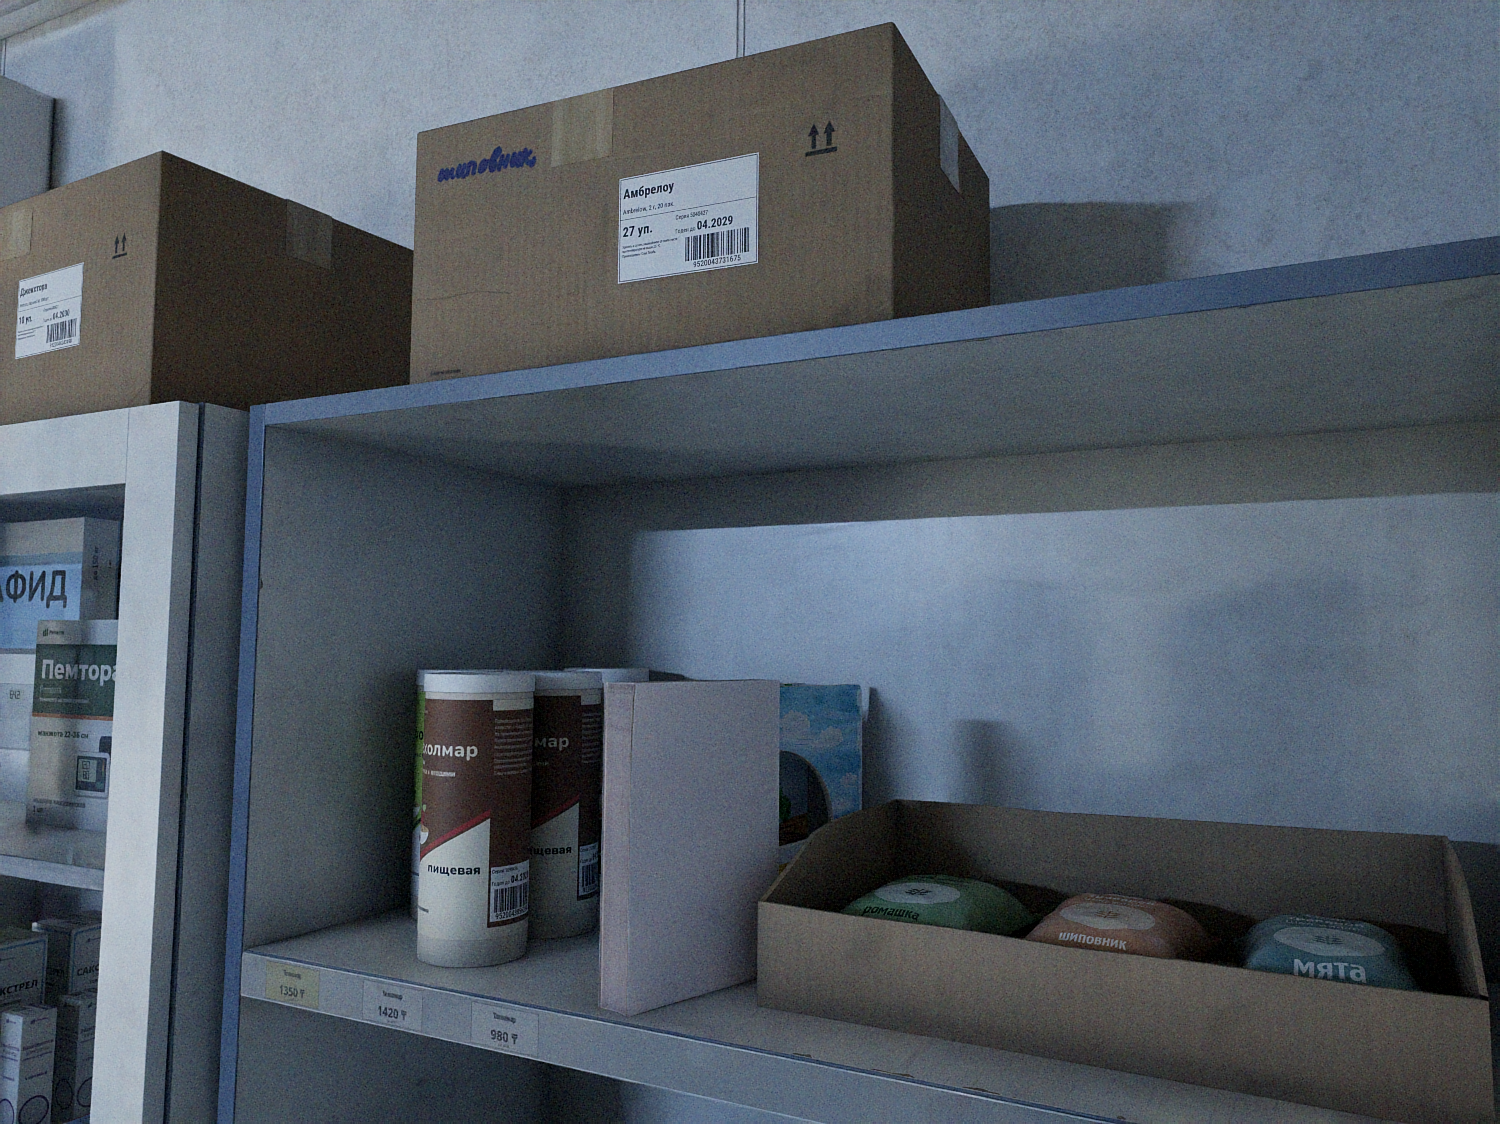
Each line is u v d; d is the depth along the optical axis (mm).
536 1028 662
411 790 930
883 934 637
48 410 969
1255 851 756
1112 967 579
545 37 1195
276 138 1384
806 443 865
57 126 1603
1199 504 843
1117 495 871
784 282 693
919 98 722
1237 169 862
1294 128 846
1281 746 806
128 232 926
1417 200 805
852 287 674
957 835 851
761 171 706
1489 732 749
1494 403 709
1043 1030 593
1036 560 897
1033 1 948
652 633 1060
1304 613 805
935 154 753
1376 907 722
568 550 1113
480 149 802
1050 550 892
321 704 852
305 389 1018
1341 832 734
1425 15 812
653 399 716
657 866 670
